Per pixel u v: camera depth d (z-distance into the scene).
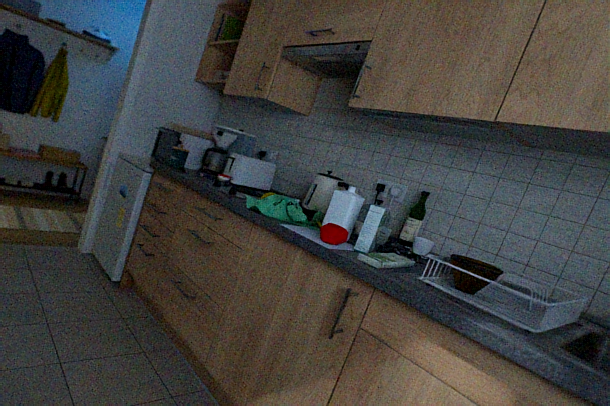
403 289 0.926
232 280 1.504
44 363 1.519
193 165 2.459
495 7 1.177
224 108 2.928
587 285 1.170
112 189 2.589
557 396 0.710
